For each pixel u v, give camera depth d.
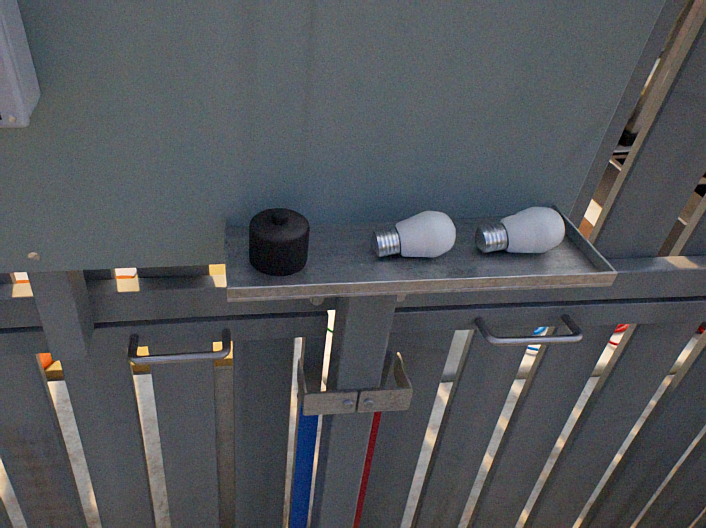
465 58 0.512
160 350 0.845
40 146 0.521
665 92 0.683
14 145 0.518
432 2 0.481
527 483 1.159
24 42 0.456
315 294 0.513
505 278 0.523
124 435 0.952
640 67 0.656
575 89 0.541
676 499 1.233
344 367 0.771
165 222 0.581
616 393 1.009
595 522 1.268
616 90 0.547
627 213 0.777
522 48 0.513
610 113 0.560
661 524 1.291
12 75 0.425
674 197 0.769
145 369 0.913
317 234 0.586
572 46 0.517
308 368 0.858
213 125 0.524
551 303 0.833
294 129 0.534
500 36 0.504
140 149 0.531
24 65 0.451
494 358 0.929
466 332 1.066
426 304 0.800
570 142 0.574
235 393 0.920
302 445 0.970
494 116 0.548
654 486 1.198
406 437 1.036
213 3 0.464
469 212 0.613
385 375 0.885
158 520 1.550
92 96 0.498
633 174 0.740
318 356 0.845
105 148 0.528
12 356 0.821
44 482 1.001
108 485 1.028
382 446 1.046
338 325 0.764
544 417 1.034
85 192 0.553
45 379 0.870
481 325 0.815
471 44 0.505
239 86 0.505
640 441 1.105
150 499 1.072
